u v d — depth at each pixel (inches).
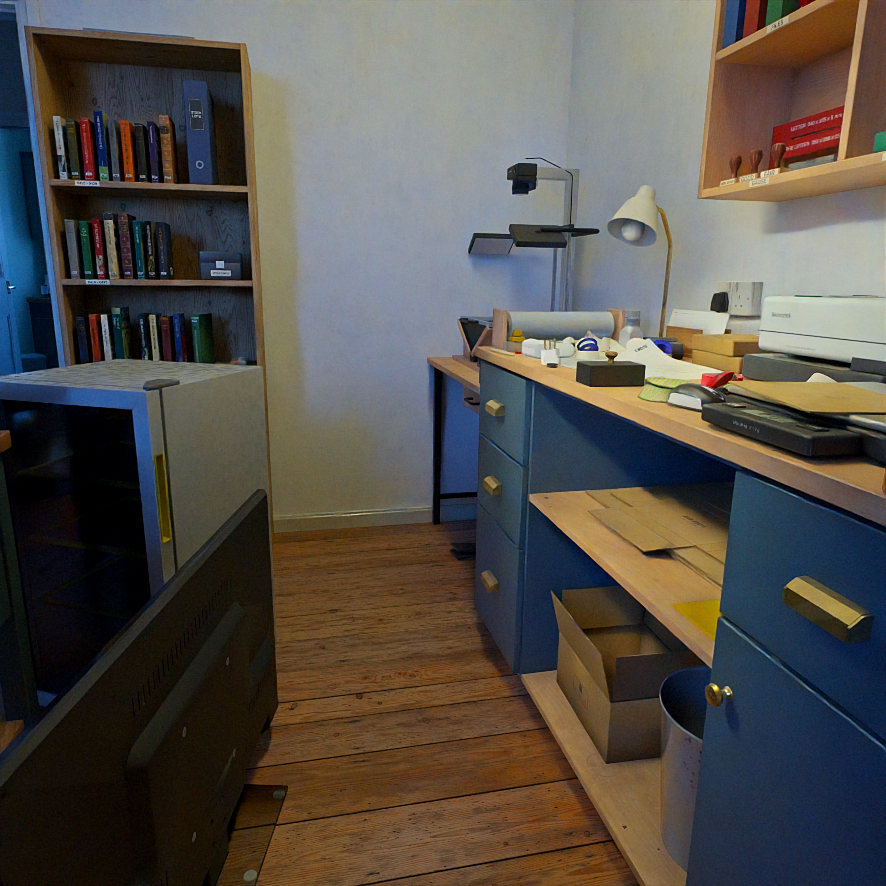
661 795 47.81
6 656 55.13
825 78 57.11
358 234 106.58
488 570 76.06
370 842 51.75
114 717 34.27
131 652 35.96
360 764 60.07
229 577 51.39
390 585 95.29
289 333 107.87
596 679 56.90
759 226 66.26
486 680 72.85
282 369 108.95
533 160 109.76
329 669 74.61
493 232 111.10
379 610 88.02
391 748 62.15
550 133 109.33
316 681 72.37
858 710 26.08
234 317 104.45
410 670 74.58
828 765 27.65
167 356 94.36
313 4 97.74
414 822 53.70
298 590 93.43
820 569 27.70
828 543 27.22
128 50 87.62
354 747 62.22
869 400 32.18
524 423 62.88
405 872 49.15
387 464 116.56
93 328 91.53
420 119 104.56
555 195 111.88
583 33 102.81
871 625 25.27
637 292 90.00
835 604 26.23
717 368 57.79
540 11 104.64
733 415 32.75
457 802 55.79
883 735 25.00
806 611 27.19
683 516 56.41
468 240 110.53
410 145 105.14
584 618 66.22
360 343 110.67
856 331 42.45
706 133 60.00
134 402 54.92
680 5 77.76
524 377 63.38
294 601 90.26
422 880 48.52
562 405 62.77
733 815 34.00
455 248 110.38
